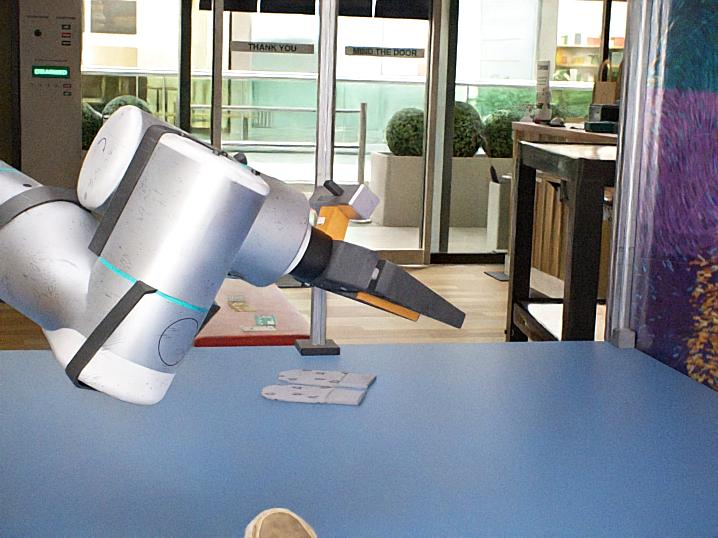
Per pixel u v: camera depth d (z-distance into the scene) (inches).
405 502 47.72
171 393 62.24
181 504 46.65
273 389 63.01
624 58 75.20
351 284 43.83
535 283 253.42
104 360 37.56
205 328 142.57
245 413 59.13
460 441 55.86
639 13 73.97
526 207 115.05
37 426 55.87
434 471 51.54
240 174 37.68
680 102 70.57
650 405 63.17
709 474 52.42
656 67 73.52
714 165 66.76
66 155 275.92
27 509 45.58
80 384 38.50
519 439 56.48
